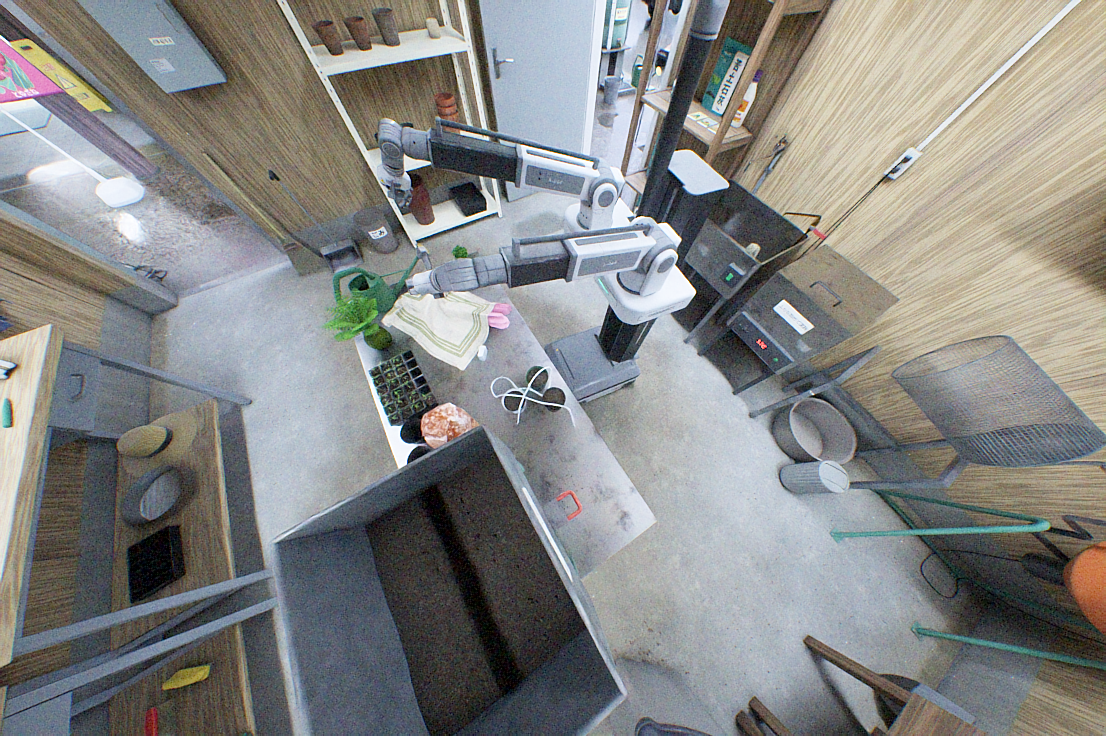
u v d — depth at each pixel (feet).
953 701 3.979
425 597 1.462
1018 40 2.507
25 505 2.513
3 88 6.171
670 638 4.408
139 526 4.218
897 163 3.482
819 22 3.474
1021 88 2.606
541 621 1.442
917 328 4.122
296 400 5.849
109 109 10.723
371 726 1.027
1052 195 2.730
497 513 1.660
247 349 6.321
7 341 3.176
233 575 4.034
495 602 1.461
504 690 1.316
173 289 6.984
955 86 2.907
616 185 2.707
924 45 2.945
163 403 5.686
